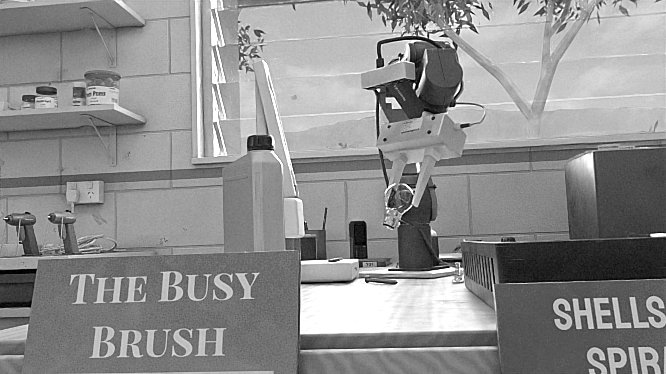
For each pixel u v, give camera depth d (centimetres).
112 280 48.0
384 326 50.6
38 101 200.7
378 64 95.1
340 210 204.0
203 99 219.2
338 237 203.3
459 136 95.0
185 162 211.4
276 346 44.9
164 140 213.0
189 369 45.1
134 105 215.3
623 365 42.2
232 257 47.5
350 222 188.5
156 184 211.9
